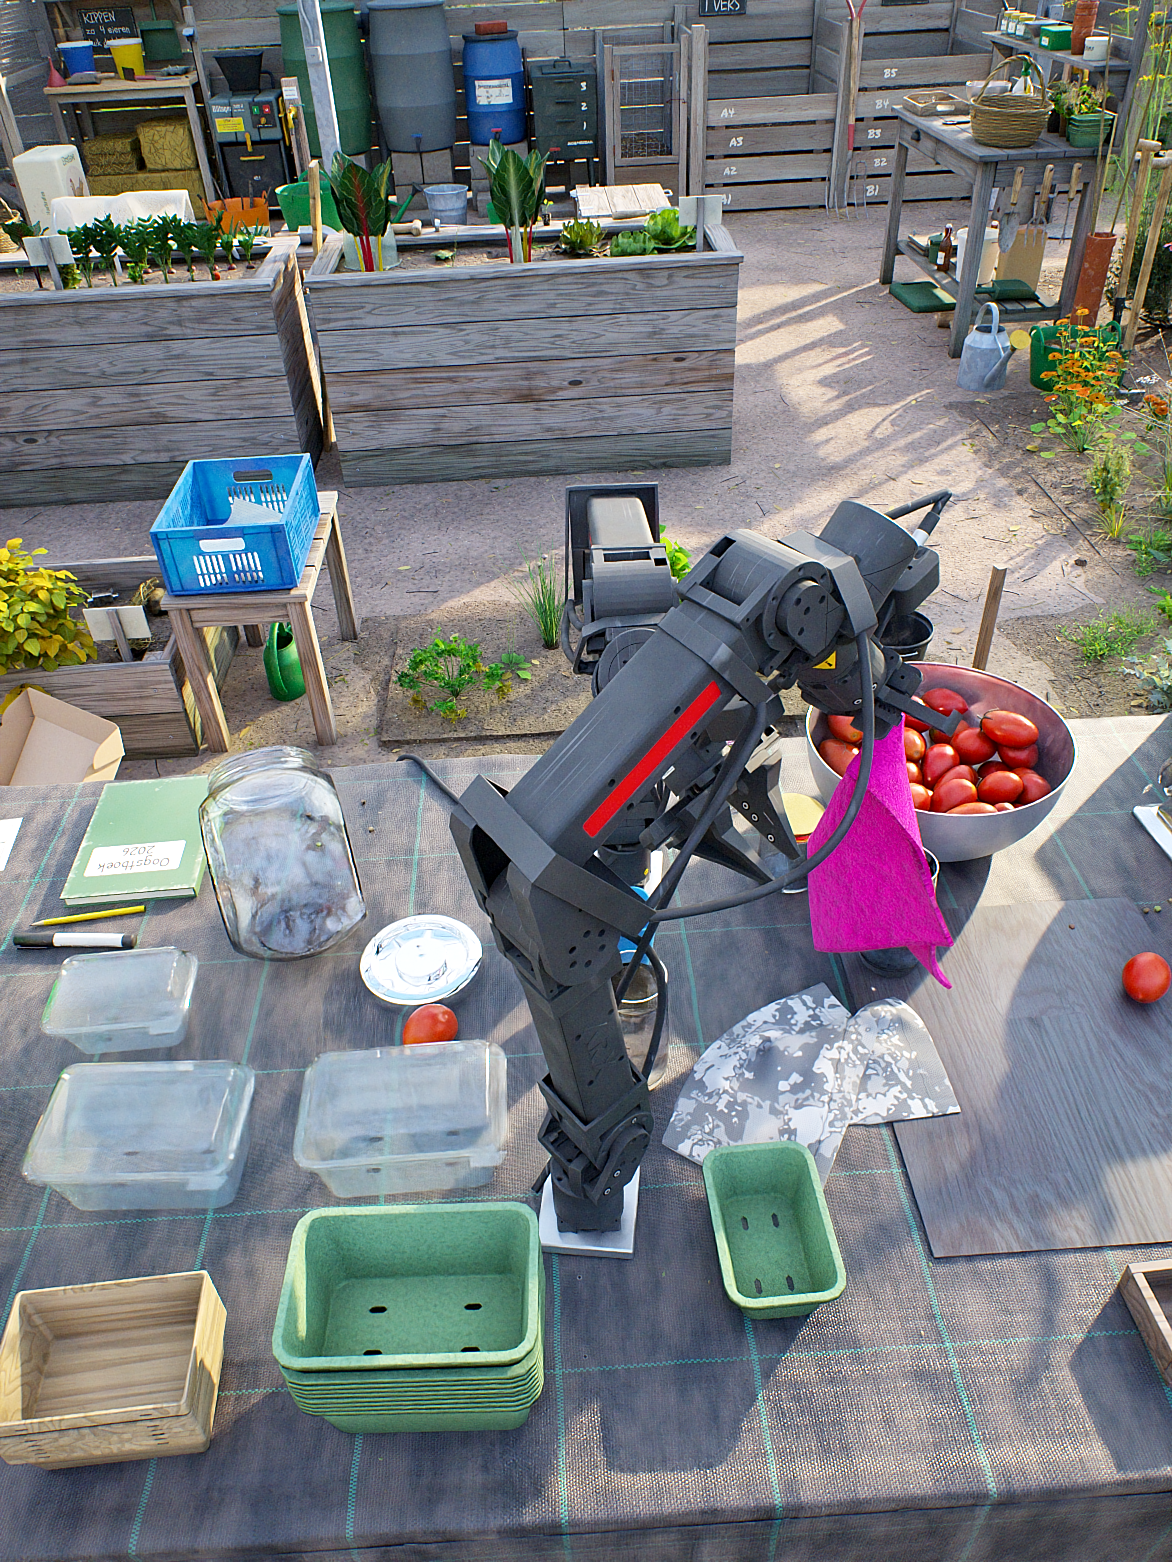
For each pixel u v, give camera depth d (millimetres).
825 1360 874
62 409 3891
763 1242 950
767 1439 832
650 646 702
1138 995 1108
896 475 3993
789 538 745
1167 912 1229
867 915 1015
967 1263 930
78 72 7119
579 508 1080
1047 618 3192
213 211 6782
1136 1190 972
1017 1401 845
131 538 3860
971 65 6782
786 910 1257
